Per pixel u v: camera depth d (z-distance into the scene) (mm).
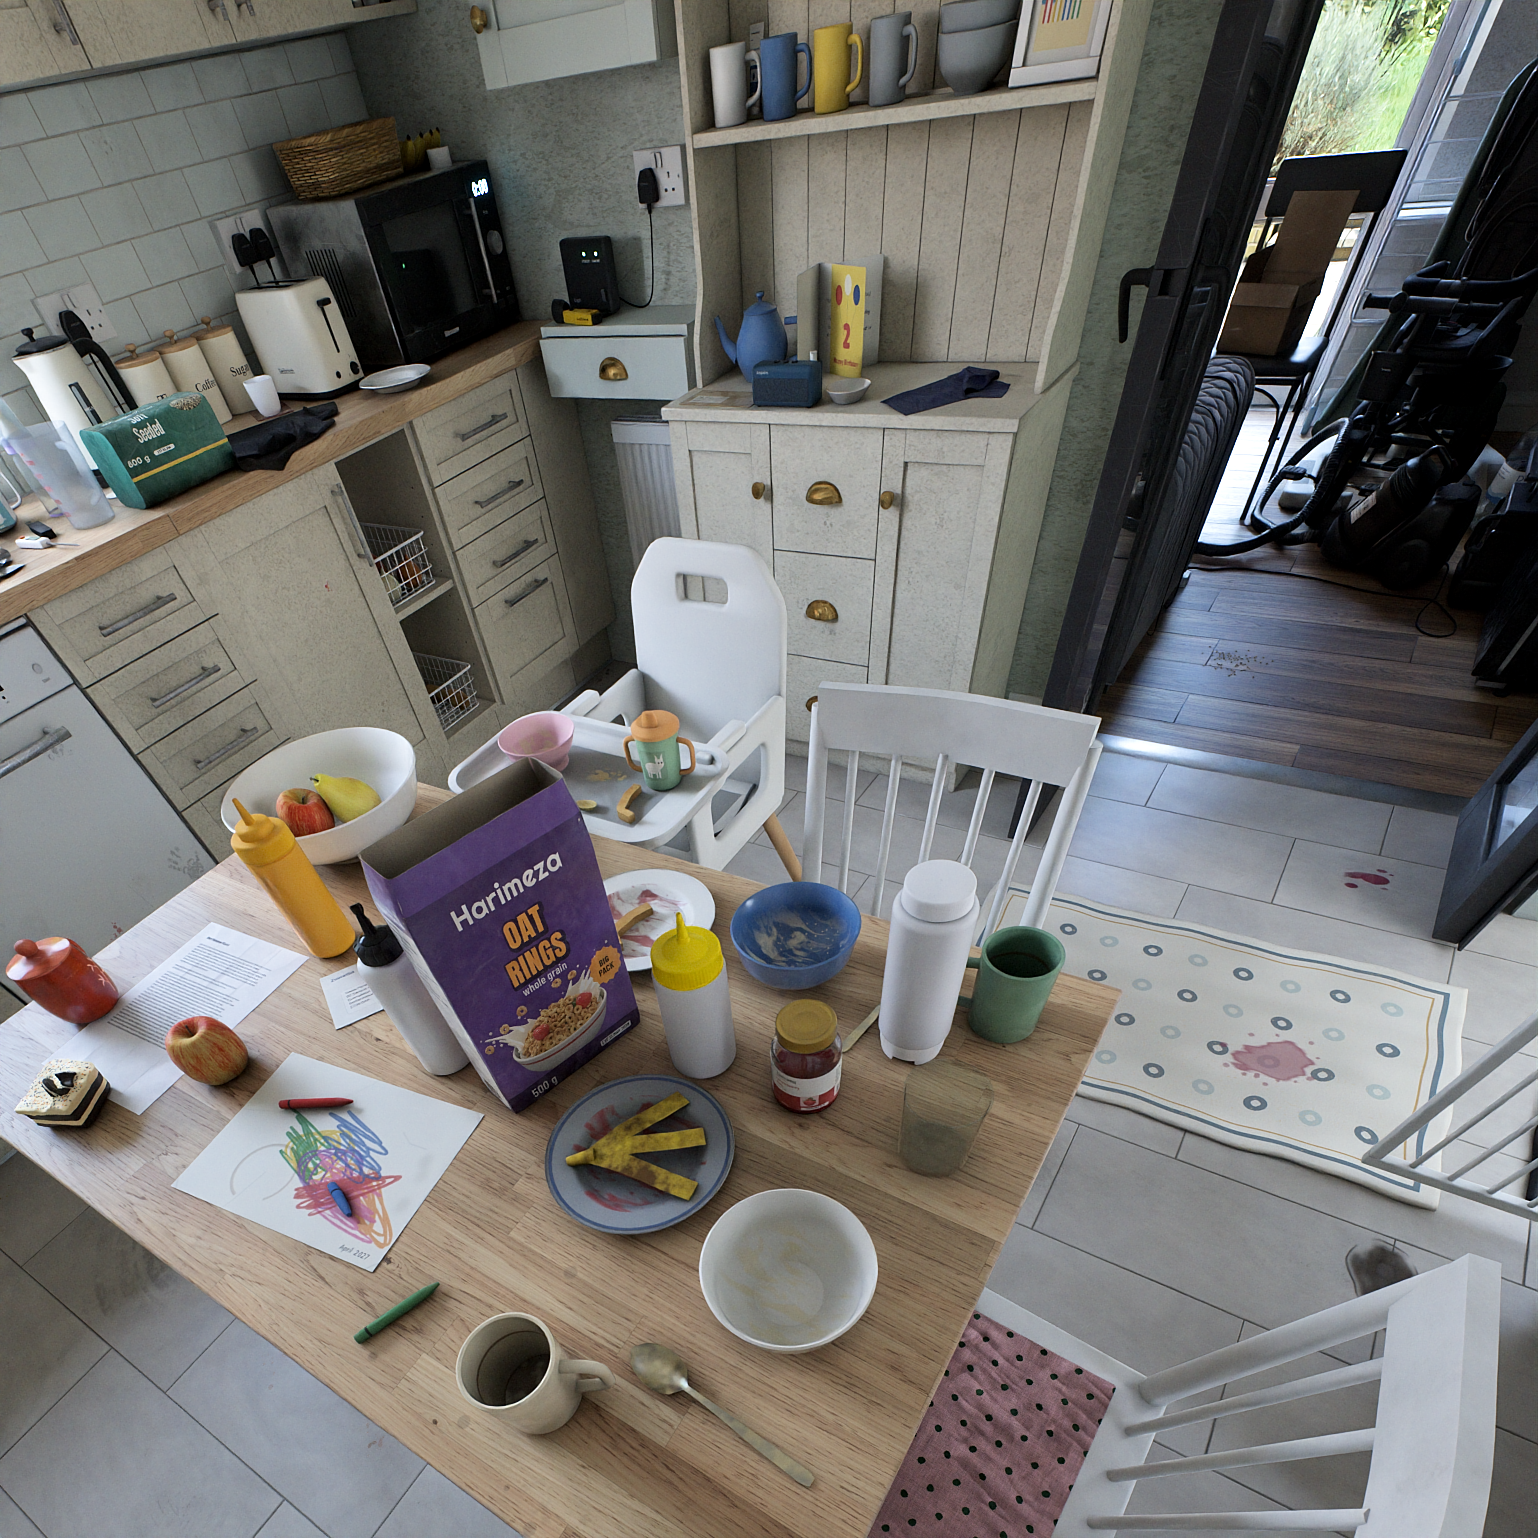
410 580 2175
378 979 717
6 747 1545
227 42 1570
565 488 2409
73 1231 1747
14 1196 1826
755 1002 852
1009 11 1326
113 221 1736
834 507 1836
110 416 1691
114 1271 1673
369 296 1940
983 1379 888
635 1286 680
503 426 2165
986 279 1657
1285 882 1901
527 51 1640
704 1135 742
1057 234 1557
